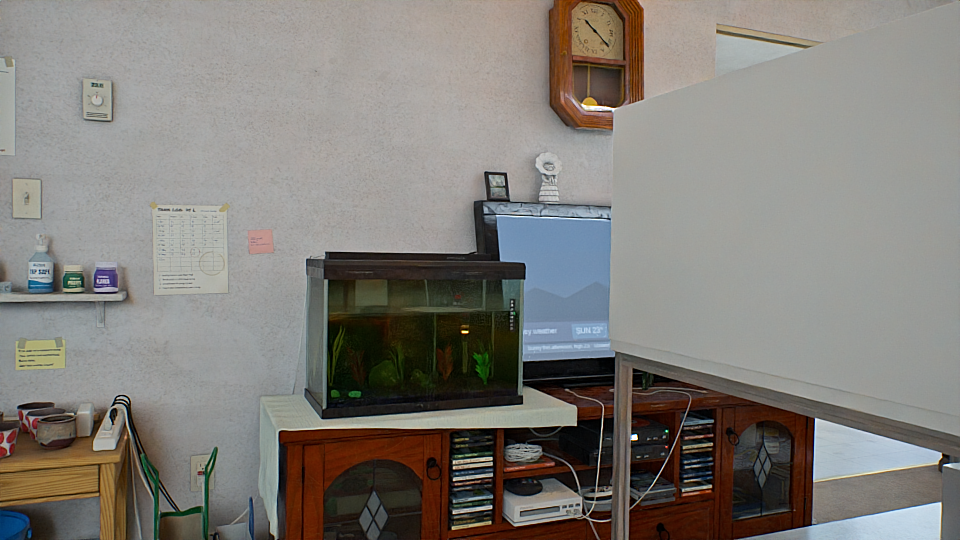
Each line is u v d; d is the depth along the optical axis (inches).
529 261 99.32
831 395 50.61
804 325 52.57
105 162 83.46
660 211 68.65
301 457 73.15
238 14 88.69
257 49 89.69
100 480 68.94
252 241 90.10
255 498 87.05
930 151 43.77
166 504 87.11
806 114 52.55
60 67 81.40
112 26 83.33
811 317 51.99
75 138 82.19
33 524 81.68
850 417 49.97
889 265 46.26
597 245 104.28
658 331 68.79
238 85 88.94
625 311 73.98
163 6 85.37
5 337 80.09
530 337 96.83
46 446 69.77
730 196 59.83
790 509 100.40
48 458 67.45
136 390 85.44
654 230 69.50
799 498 100.50
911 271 44.86
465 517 81.33
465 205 101.27
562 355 98.12
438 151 99.46
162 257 86.09
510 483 85.50
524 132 104.56
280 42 90.75
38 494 66.94
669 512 91.62
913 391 44.67
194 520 78.66
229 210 88.95
